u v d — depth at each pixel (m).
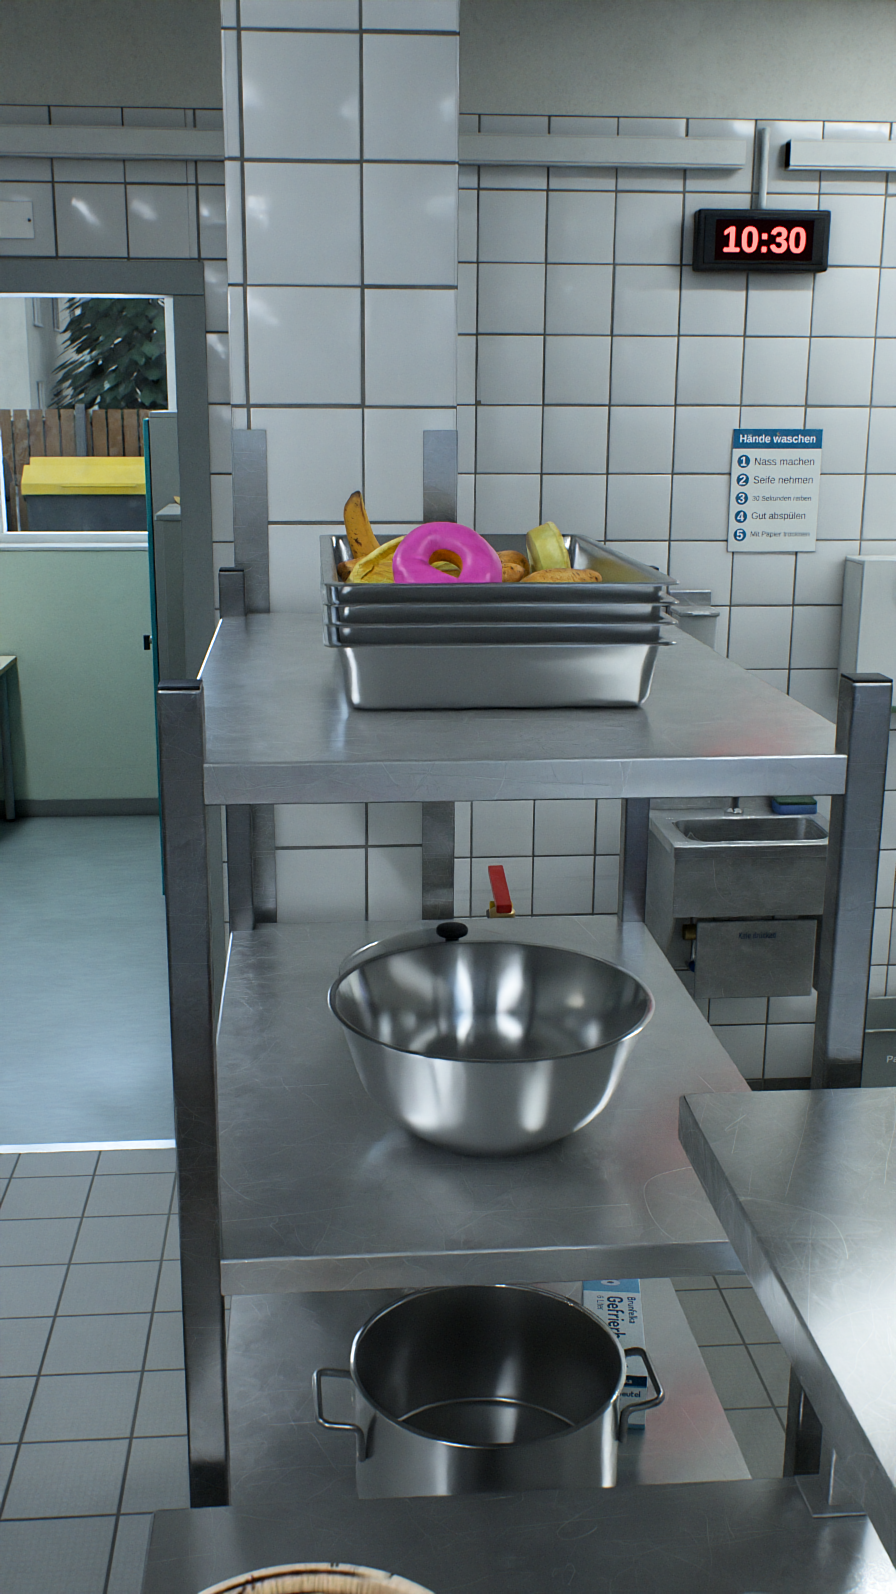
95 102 3.246
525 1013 1.682
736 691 1.523
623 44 3.300
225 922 3.725
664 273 3.426
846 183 3.409
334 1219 1.388
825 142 3.345
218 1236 1.313
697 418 3.512
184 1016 1.260
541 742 1.290
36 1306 3.209
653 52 3.309
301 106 1.943
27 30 3.201
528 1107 1.422
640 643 1.397
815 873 3.464
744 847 3.431
